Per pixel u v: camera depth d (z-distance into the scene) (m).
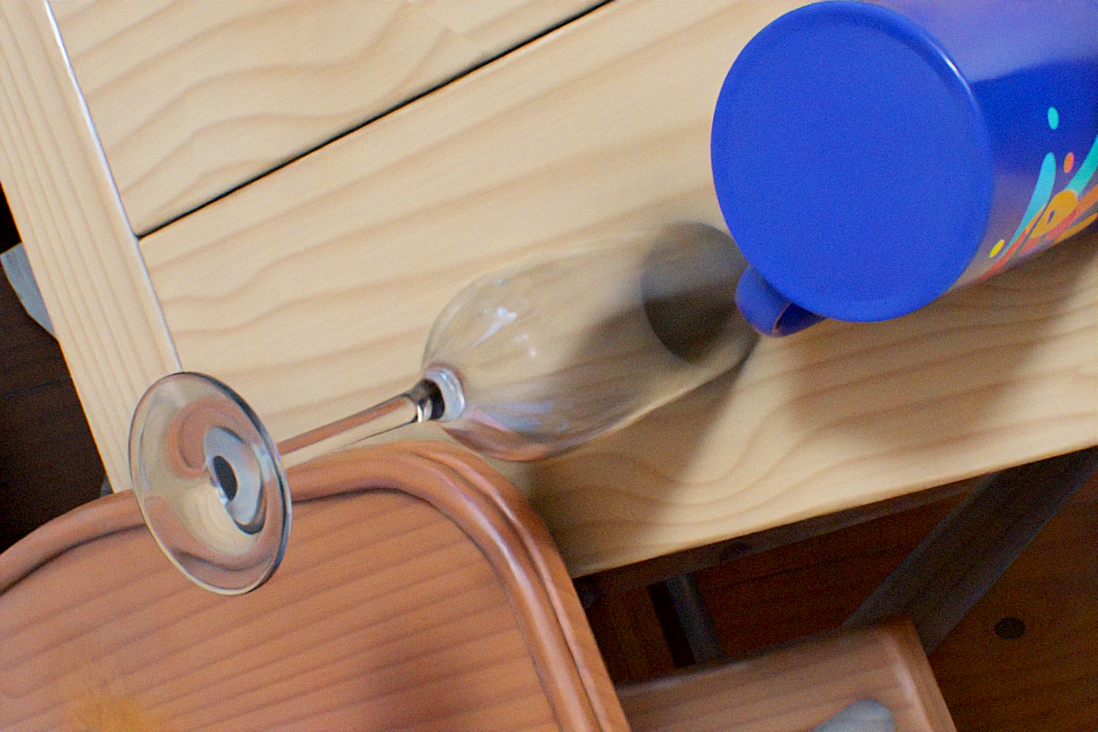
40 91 0.873
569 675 0.711
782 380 0.668
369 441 0.796
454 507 0.721
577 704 0.710
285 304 0.808
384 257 0.768
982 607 1.538
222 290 0.829
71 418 1.764
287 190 0.792
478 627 0.741
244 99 0.795
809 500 0.672
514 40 0.706
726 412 0.685
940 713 0.890
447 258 0.748
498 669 0.739
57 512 1.731
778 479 0.678
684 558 1.291
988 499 1.018
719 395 0.685
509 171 0.720
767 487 0.681
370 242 0.770
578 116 0.695
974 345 0.621
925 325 0.630
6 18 0.876
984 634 1.542
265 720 0.829
